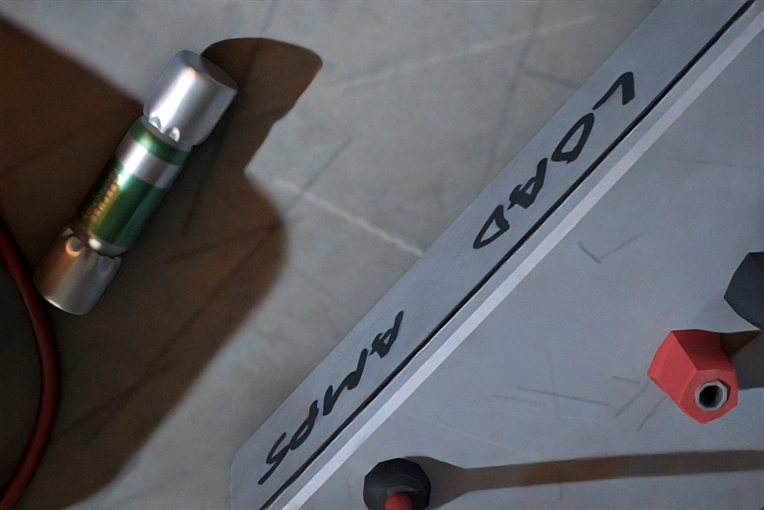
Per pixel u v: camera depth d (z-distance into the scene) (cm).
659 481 23.9
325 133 24.9
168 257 25.5
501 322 22.3
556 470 23.5
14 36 23.6
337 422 24.0
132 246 25.4
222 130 24.7
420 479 22.9
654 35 23.6
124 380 26.5
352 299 26.3
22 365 26.1
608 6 24.5
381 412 22.8
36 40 23.6
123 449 27.1
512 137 25.3
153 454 27.2
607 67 24.4
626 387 23.0
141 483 27.4
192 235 25.4
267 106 24.6
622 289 22.3
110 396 26.6
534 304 22.2
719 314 22.6
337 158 25.1
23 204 24.8
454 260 24.4
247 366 26.6
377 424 22.8
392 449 23.0
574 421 23.2
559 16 24.5
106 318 25.9
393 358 23.8
